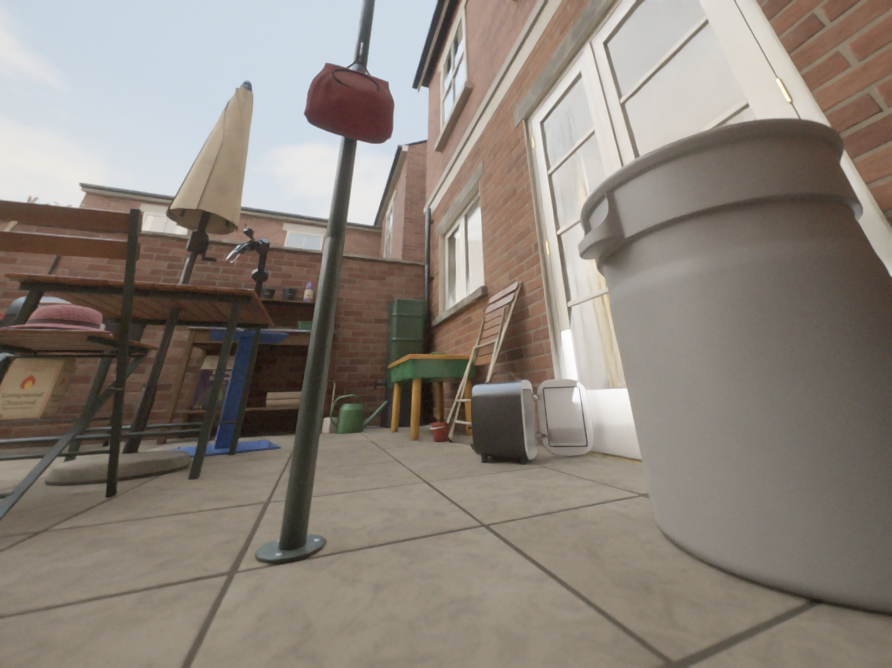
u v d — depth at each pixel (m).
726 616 0.408
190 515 0.855
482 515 0.778
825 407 0.468
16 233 0.972
